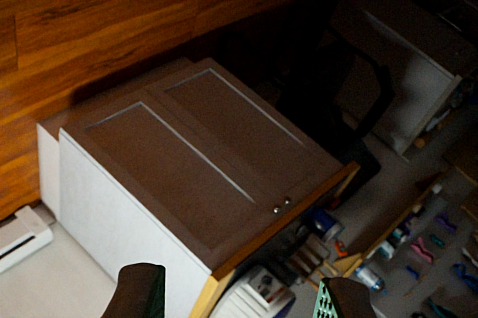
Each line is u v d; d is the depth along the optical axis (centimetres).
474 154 300.3
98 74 178.7
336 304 12.7
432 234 254.5
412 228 237.9
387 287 232.4
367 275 221.3
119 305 12.3
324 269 231.7
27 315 190.8
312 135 235.8
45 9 138.7
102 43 167.6
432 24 258.9
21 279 197.5
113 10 159.0
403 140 276.5
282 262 193.2
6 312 189.6
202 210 160.1
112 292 203.1
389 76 231.5
